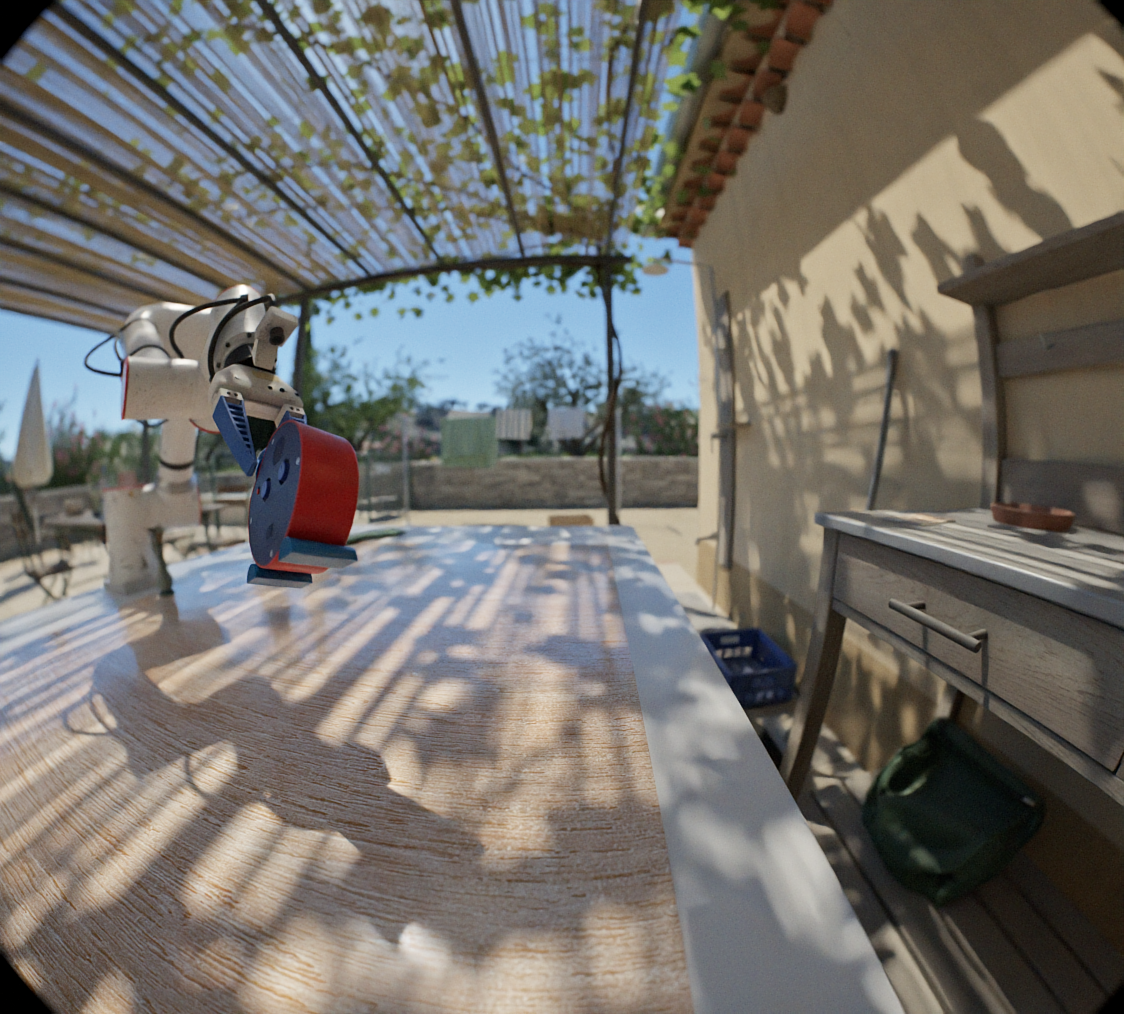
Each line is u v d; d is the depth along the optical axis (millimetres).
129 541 542
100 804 105
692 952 119
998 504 469
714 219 2137
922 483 823
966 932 182
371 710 343
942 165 486
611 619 601
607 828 219
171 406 331
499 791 254
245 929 89
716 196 2027
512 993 98
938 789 442
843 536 537
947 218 548
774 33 745
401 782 251
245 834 157
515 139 1457
